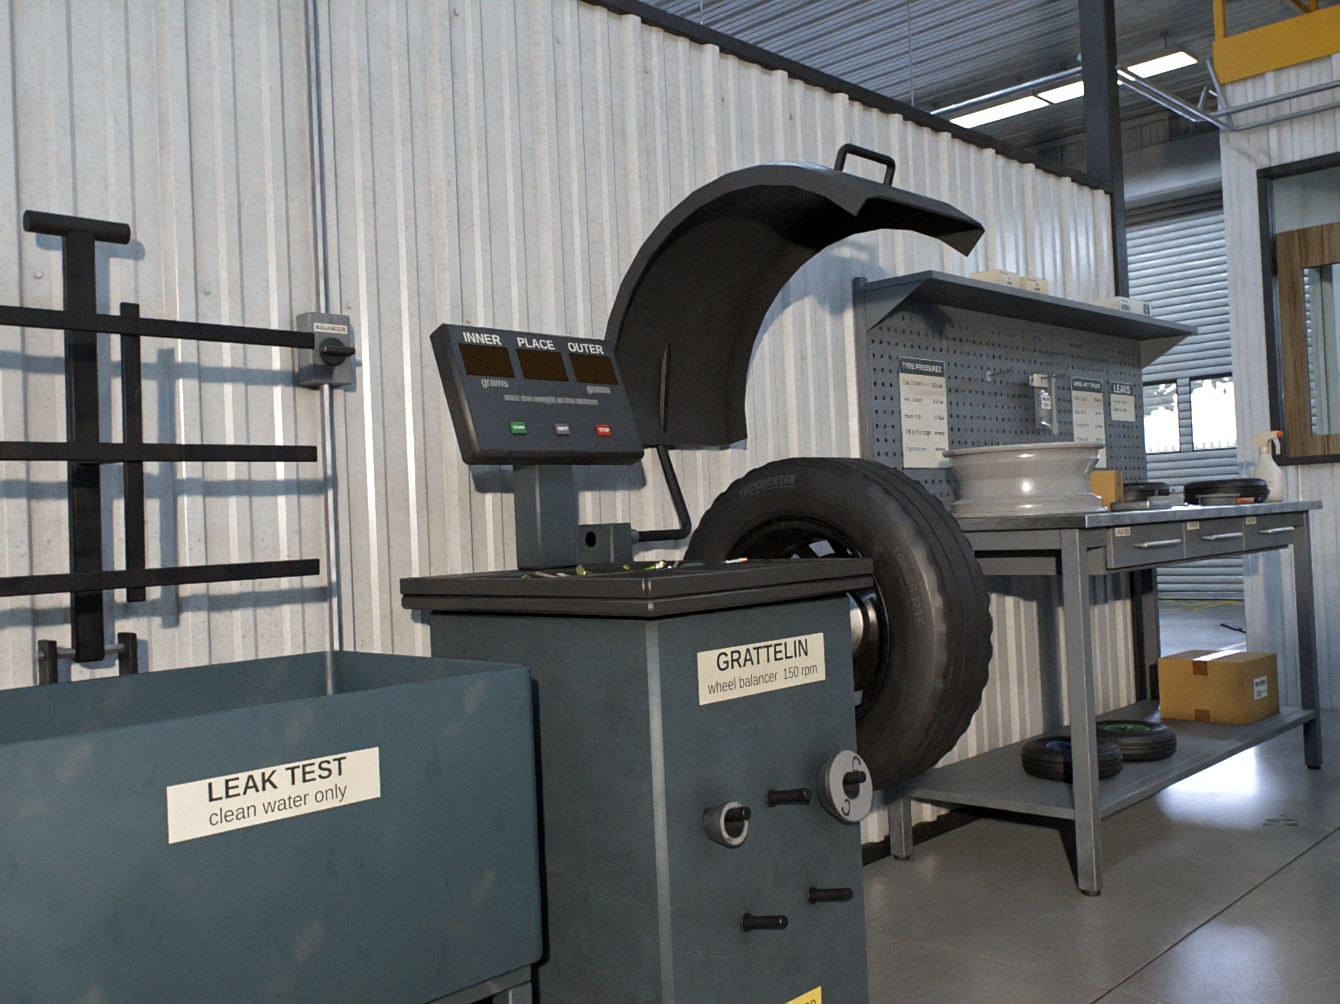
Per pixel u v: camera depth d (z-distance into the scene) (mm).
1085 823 2892
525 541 2183
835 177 2119
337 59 2206
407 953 1509
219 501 2009
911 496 2159
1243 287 5421
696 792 1750
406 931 1510
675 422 2717
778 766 1884
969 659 2088
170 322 1683
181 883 1311
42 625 1804
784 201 2502
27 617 1771
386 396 2248
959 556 2121
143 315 1932
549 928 1863
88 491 1771
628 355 2600
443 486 2331
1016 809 3019
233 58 2058
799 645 1934
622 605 1695
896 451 3349
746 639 1843
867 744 2126
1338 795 3741
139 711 1799
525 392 2154
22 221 1737
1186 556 3357
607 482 2639
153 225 1950
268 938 1380
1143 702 4413
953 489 3554
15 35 1813
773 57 3091
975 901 2890
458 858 1570
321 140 2152
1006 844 3365
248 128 2075
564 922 1839
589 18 2662
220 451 1733
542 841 1871
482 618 1964
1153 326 4181
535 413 2150
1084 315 3865
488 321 2417
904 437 3377
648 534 2536
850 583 1990
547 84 2539
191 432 1959
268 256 2091
